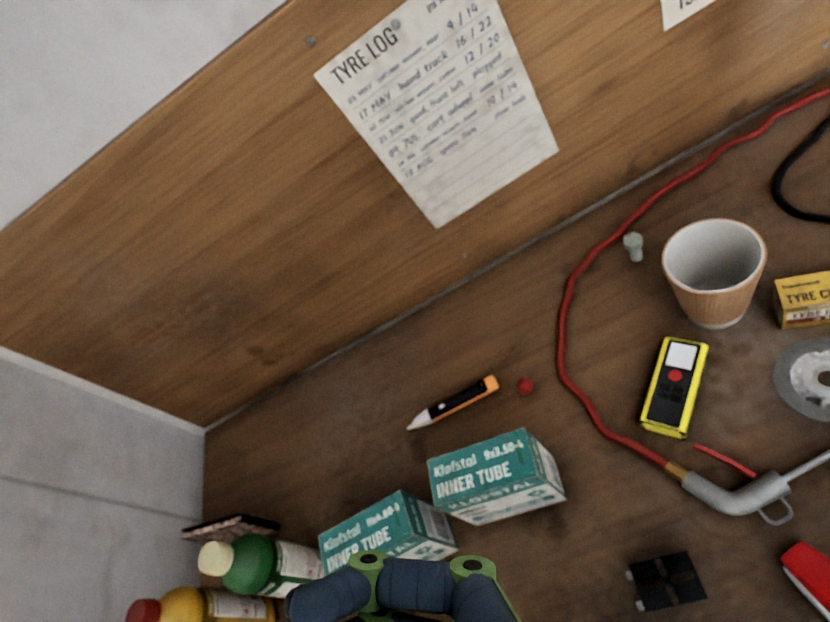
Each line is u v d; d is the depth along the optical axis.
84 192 0.575
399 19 0.522
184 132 0.554
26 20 0.462
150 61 0.513
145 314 0.734
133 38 0.494
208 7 0.491
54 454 0.753
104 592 0.720
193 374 0.861
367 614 0.166
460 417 0.727
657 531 0.540
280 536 0.776
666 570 0.501
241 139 0.576
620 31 0.593
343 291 0.804
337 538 0.583
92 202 0.586
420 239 0.763
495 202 0.745
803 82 0.720
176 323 0.763
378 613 0.166
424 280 0.832
